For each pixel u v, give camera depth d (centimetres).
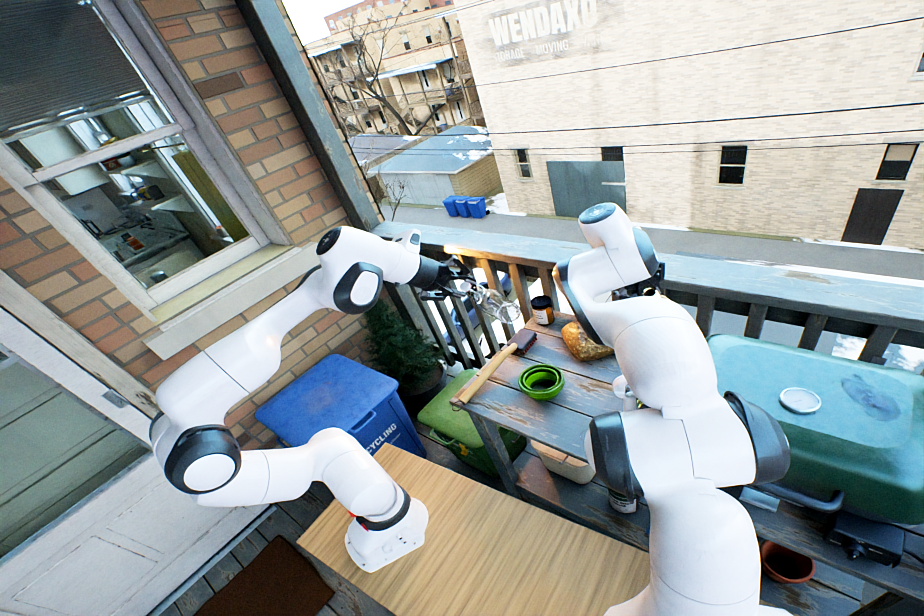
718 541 40.2
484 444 142.9
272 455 77.6
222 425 64.6
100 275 131.7
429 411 173.4
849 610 103.7
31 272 118.8
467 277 95.6
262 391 185.8
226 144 151.7
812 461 65.0
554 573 91.4
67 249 123.5
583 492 148.4
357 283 75.7
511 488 162.2
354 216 189.6
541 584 90.2
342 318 207.8
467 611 89.1
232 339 68.2
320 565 170.3
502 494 110.2
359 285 76.0
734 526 40.8
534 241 147.7
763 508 77.7
